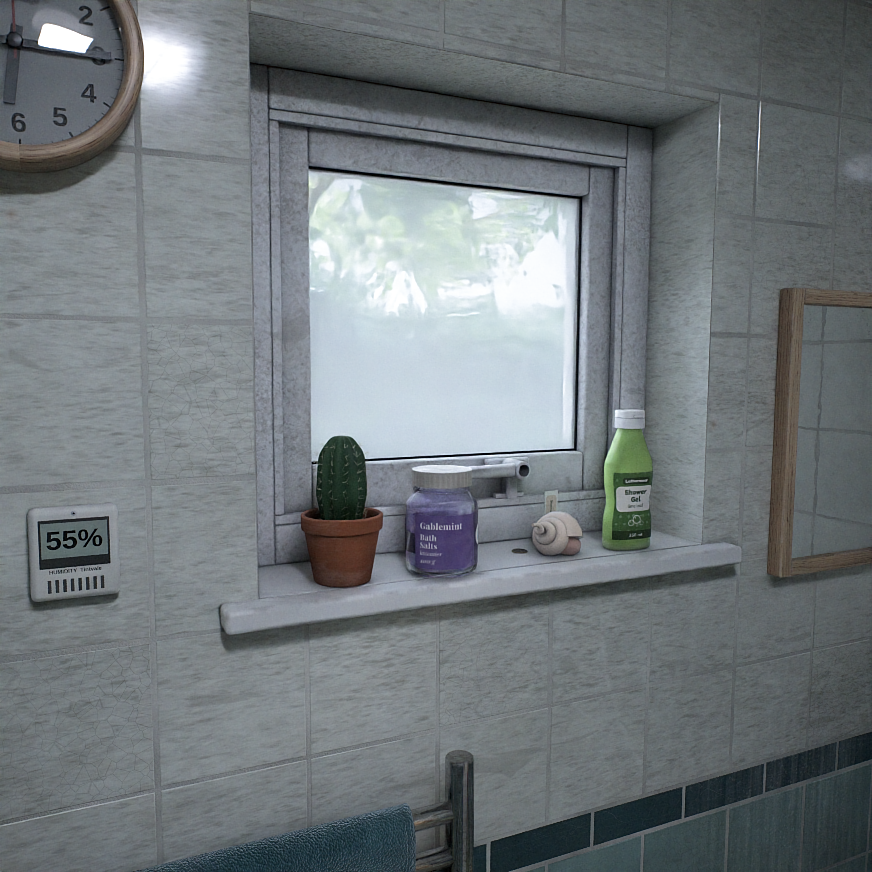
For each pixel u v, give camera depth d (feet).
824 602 3.909
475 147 3.335
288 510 3.171
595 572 3.151
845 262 3.758
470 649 3.067
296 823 2.824
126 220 2.410
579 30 3.025
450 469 3.028
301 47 2.780
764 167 3.486
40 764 2.444
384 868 2.617
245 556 2.659
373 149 3.186
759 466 3.637
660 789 3.559
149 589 2.538
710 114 3.393
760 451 3.631
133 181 2.408
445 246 3.431
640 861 3.547
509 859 3.236
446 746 3.060
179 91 2.441
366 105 3.104
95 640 2.480
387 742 2.952
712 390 3.474
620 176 3.652
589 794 3.384
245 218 2.559
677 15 3.213
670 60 3.219
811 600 3.868
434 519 2.911
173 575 2.564
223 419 2.587
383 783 2.958
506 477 3.565
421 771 3.022
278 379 3.060
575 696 3.304
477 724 3.111
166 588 2.559
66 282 2.356
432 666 3.002
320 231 3.191
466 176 3.371
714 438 3.505
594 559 3.239
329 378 3.262
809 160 3.598
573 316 3.744
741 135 3.413
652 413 3.795
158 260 2.458
